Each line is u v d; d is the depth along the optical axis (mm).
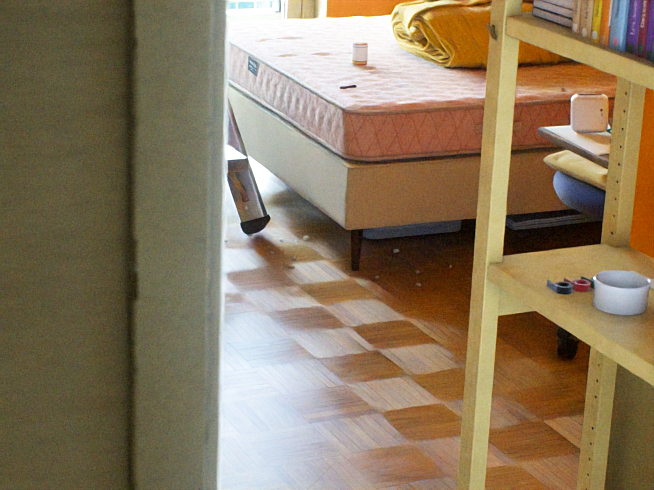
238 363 4206
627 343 2427
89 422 1012
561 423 3928
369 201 4820
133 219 972
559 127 3752
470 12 5282
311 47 5551
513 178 4996
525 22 2571
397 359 4274
